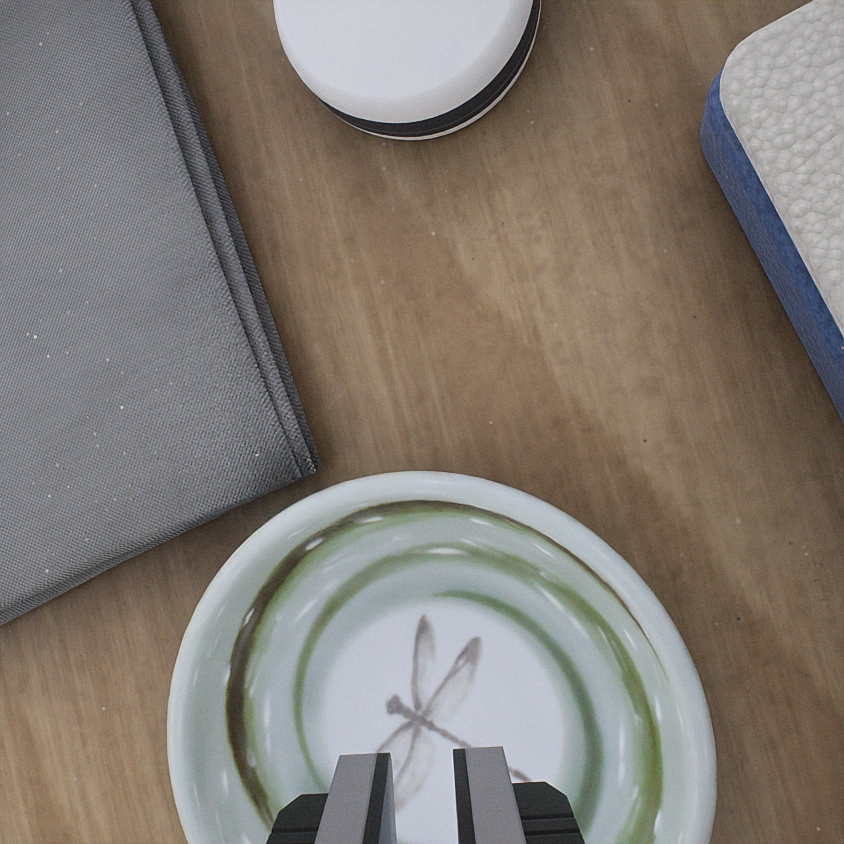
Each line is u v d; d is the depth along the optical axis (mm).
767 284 161
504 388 172
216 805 163
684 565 163
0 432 180
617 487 167
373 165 179
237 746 168
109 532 176
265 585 164
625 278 167
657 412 165
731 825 160
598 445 168
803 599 158
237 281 174
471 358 174
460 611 164
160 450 174
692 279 164
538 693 160
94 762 191
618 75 168
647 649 145
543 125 171
